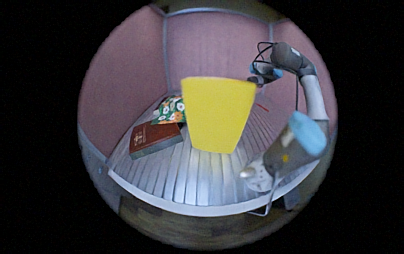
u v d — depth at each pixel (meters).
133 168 0.169
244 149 0.272
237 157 0.236
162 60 0.584
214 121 0.174
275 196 0.106
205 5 0.262
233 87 0.122
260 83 0.337
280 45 0.086
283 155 0.085
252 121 0.391
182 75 0.760
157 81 0.598
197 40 0.521
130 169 0.166
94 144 0.088
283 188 0.115
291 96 0.411
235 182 0.170
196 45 0.558
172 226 0.271
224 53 0.607
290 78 0.378
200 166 0.225
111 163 0.139
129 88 0.304
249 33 0.419
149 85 0.496
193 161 0.227
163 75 0.675
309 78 0.073
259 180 0.127
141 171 0.171
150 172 0.182
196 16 0.328
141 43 0.256
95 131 0.103
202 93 0.140
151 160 0.211
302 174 0.115
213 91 0.133
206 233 0.243
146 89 0.471
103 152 0.131
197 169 0.206
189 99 0.156
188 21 0.365
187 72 0.743
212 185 0.168
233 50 0.577
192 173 0.195
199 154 0.250
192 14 0.306
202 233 0.242
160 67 0.590
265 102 0.631
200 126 0.193
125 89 0.274
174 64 0.676
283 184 0.124
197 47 0.571
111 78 0.160
